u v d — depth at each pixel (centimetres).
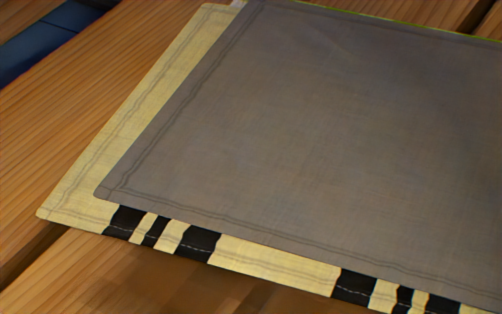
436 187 42.4
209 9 55.2
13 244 40.0
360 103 47.5
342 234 40.0
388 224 40.5
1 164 44.2
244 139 45.1
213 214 40.9
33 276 38.5
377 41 52.1
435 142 45.0
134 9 55.5
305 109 47.1
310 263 38.8
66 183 42.8
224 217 40.8
